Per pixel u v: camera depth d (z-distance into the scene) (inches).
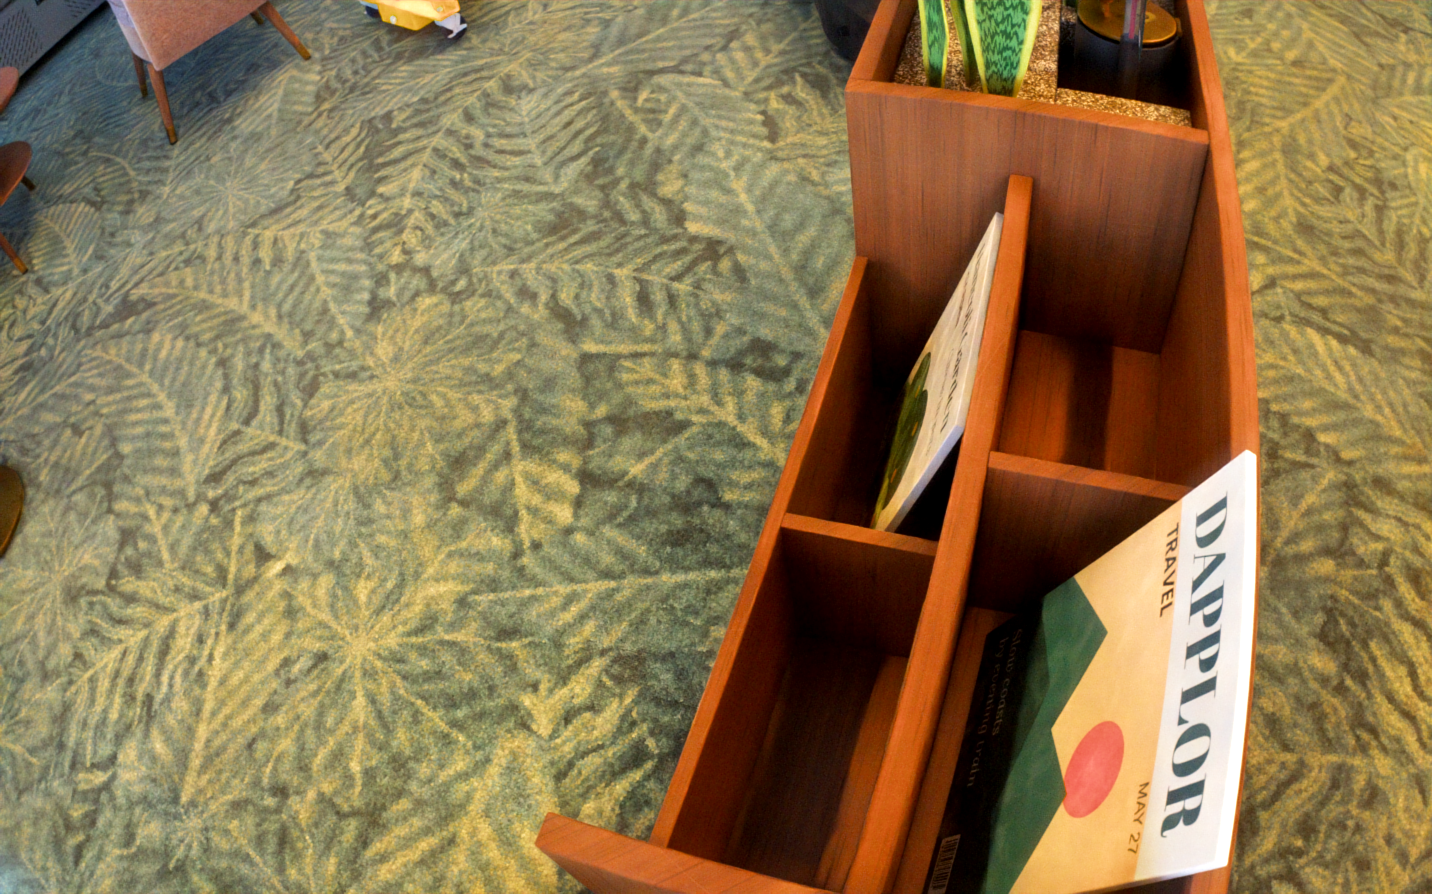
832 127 71.86
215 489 59.51
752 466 54.01
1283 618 42.92
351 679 49.59
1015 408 30.77
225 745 48.00
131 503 60.15
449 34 90.71
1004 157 27.33
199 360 67.83
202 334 69.69
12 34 115.69
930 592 20.06
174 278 75.35
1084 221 28.07
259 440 61.48
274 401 63.48
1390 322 52.70
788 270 62.87
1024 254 27.71
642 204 69.34
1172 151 24.78
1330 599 42.86
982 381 23.16
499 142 77.71
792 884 14.68
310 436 60.85
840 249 63.37
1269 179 62.36
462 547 53.72
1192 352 24.50
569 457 56.37
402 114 83.92
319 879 42.78
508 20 92.26
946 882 21.23
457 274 68.01
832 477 32.84
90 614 54.88
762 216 66.52
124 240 81.51
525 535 53.57
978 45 26.59
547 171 73.86
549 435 57.60
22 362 73.44
